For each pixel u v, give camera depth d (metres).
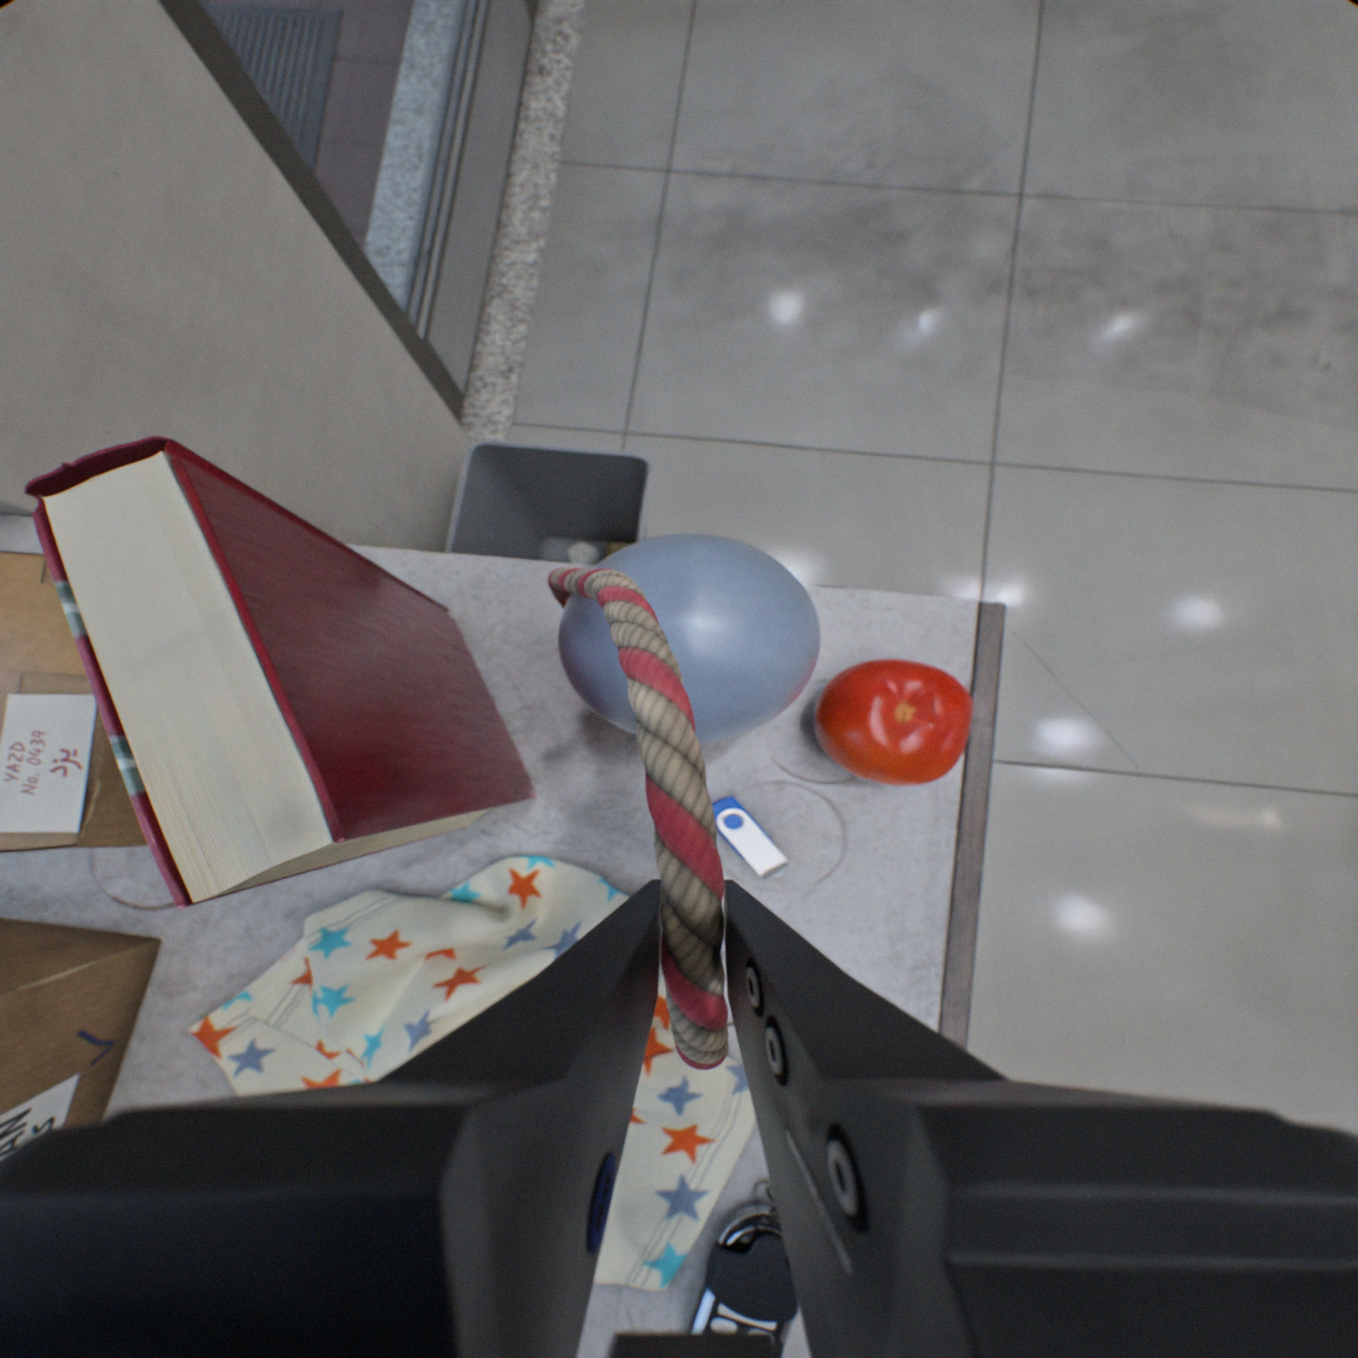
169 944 0.374
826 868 0.374
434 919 0.348
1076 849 1.073
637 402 1.181
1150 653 1.113
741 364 1.188
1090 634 1.118
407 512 0.852
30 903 0.378
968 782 0.379
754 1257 0.332
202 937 0.374
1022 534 1.141
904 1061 0.066
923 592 1.131
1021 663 1.113
